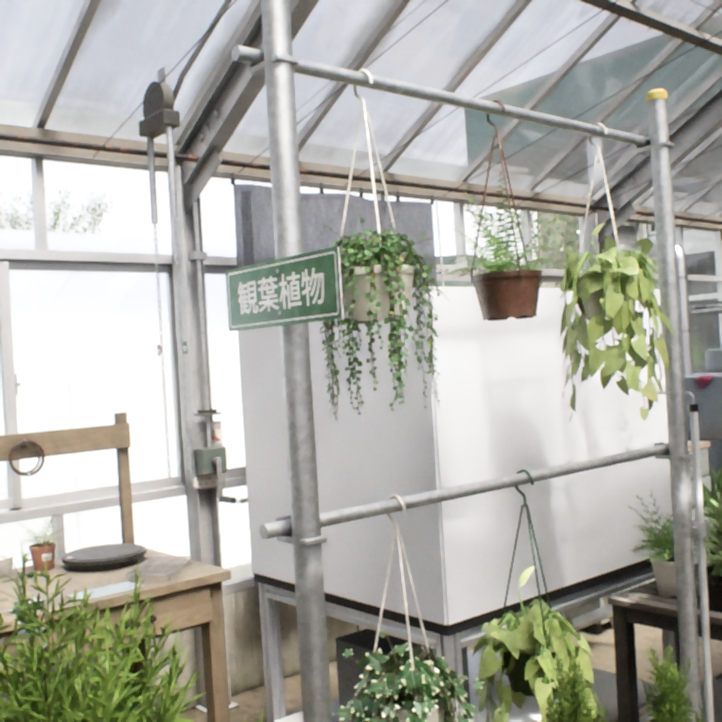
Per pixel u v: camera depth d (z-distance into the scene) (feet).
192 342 12.304
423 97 5.731
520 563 8.095
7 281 10.855
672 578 8.277
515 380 8.148
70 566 9.749
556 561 8.422
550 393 8.460
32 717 1.796
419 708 5.002
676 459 7.348
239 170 12.940
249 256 12.324
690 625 7.330
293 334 4.766
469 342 7.783
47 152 11.065
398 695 5.462
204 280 12.293
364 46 12.204
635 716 8.397
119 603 8.335
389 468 7.965
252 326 4.993
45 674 1.685
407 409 7.743
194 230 12.096
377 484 8.105
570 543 8.566
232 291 5.135
